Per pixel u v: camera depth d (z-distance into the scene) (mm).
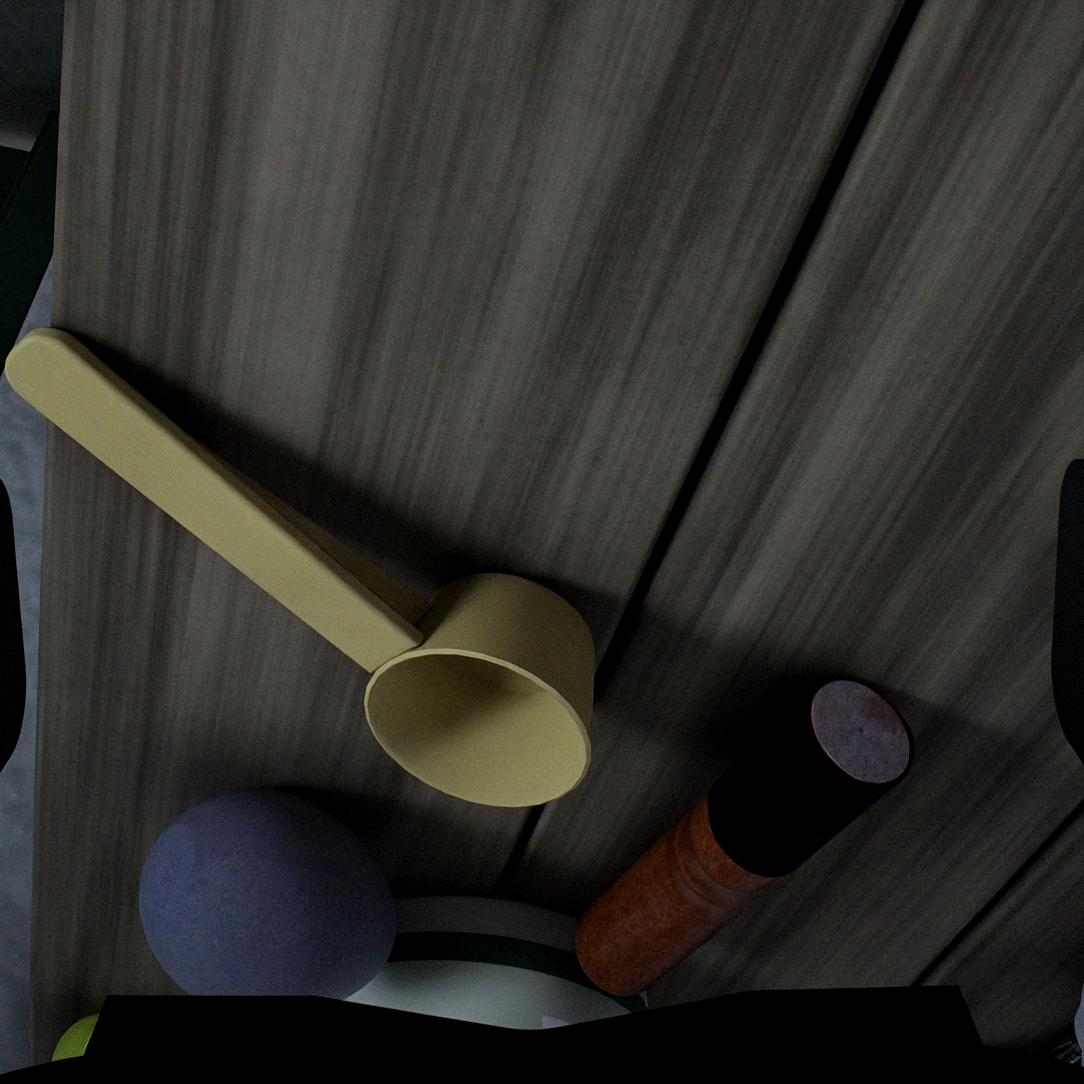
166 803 459
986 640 387
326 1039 54
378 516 367
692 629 390
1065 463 344
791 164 294
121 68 287
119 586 390
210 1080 51
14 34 1288
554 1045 54
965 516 357
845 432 341
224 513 342
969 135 288
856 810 385
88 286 324
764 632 389
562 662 355
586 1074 51
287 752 437
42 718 433
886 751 385
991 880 465
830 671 399
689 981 519
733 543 367
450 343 329
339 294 321
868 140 291
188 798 456
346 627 353
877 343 323
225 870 407
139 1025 55
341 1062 52
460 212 305
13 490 981
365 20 278
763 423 340
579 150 294
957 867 461
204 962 403
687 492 365
